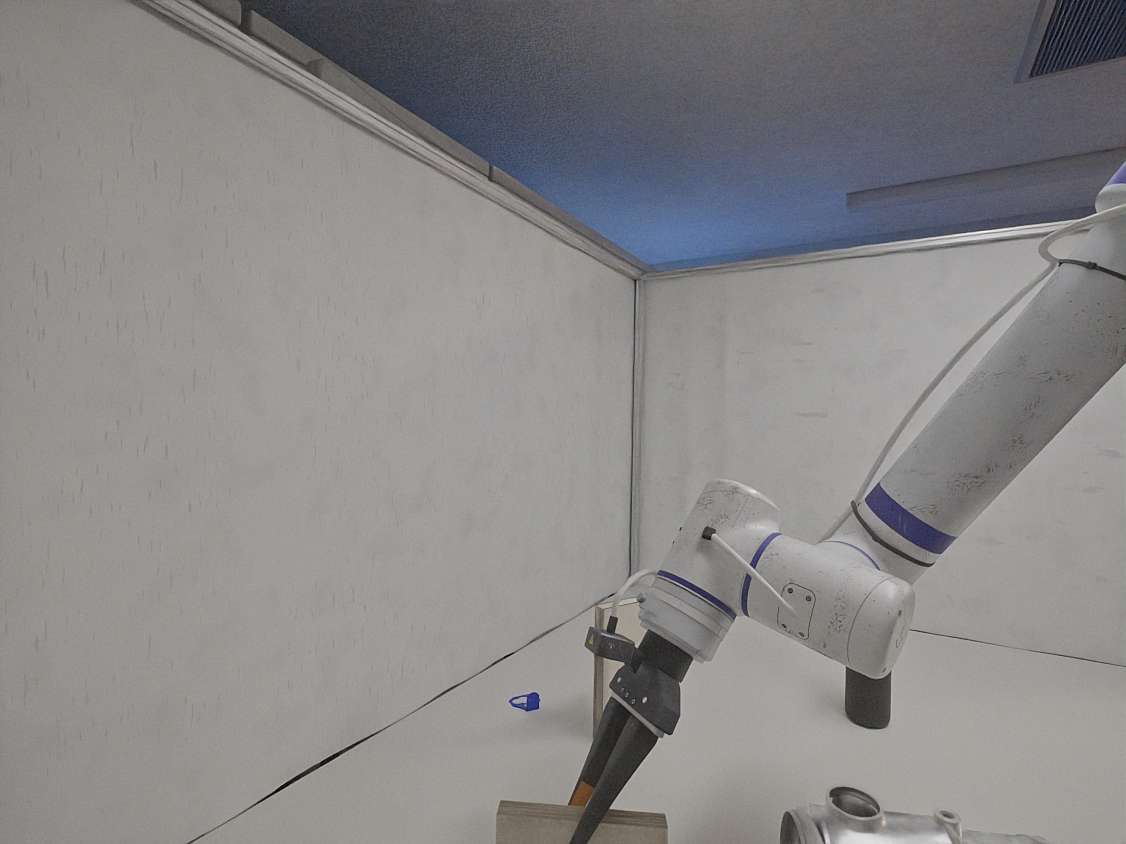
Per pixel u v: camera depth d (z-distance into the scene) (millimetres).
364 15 1661
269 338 754
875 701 953
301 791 773
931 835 521
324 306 830
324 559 840
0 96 529
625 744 572
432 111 2172
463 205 1089
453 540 1081
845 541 645
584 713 993
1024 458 575
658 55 1819
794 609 561
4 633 535
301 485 802
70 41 571
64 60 568
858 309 1497
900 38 1719
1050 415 552
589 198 2989
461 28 1709
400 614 960
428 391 1010
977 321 1371
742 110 2128
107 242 602
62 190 568
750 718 986
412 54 1835
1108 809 765
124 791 625
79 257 581
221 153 699
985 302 1363
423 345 998
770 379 1608
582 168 2638
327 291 834
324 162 825
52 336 563
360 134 882
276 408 765
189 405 674
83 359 585
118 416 614
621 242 3709
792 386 1580
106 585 607
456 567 1089
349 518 878
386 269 929
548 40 1756
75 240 578
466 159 1517
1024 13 1607
